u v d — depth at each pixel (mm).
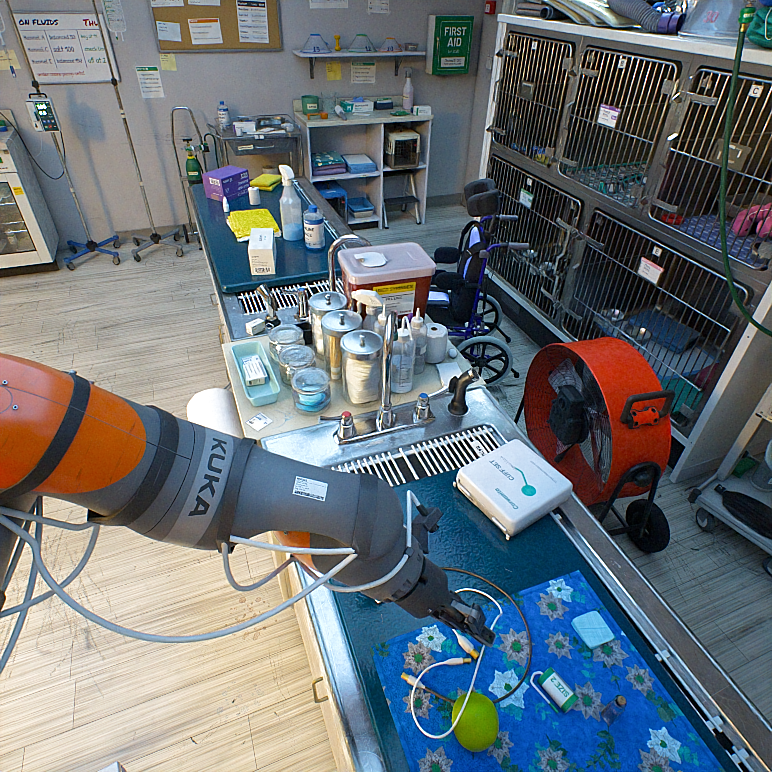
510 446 1170
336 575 655
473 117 4776
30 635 1793
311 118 4026
